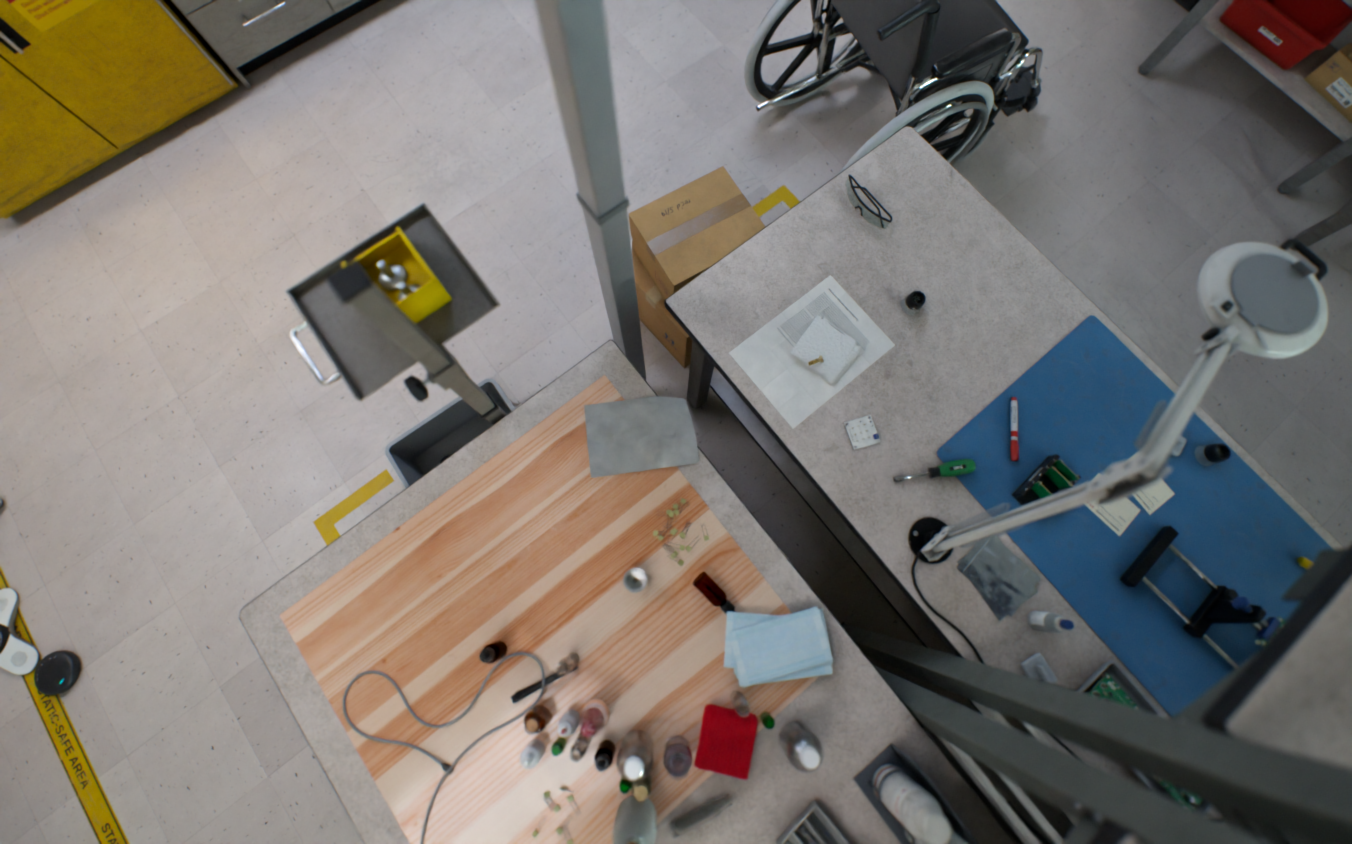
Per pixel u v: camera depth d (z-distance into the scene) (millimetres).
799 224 1437
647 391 1319
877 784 1090
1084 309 1386
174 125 2447
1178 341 2243
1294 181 2358
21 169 2162
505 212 2355
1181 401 892
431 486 1257
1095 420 1312
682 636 1182
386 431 2112
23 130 2077
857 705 1153
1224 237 2367
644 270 1964
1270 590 1218
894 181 1473
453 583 1204
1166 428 850
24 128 2075
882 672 1382
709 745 1100
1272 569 1229
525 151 2433
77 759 1818
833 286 1393
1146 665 1176
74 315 2215
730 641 1159
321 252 2298
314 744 1122
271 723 1855
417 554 1218
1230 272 1023
